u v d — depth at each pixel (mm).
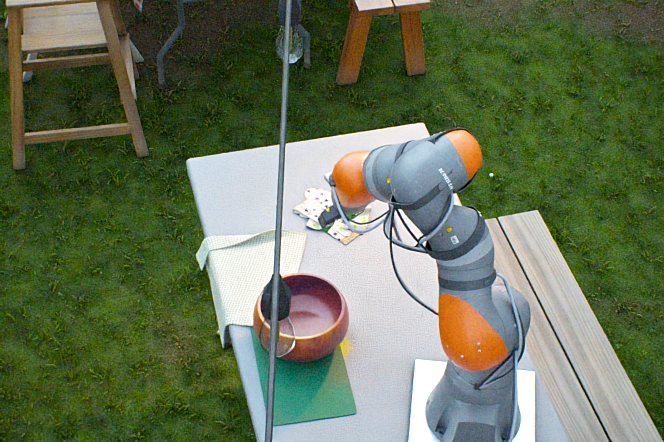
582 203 4898
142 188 4905
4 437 4108
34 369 4297
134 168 4981
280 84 5351
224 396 4236
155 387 4256
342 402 3317
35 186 4901
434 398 3231
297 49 5515
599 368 3782
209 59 5455
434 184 2775
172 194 4886
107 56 5223
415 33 5250
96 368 4305
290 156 3963
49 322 4439
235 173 3905
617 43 5589
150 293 4540
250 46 5523
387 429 3265
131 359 4334
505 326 2940
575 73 5415
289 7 1915
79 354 4345
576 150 5105
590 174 5011
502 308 2952
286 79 1789
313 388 3346
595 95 5343
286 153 3972
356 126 5178
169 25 5613
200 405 4209
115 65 4754
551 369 3775
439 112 5248
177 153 5045
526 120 5225
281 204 1602
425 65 5457
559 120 5229
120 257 4656
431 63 5468
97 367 4308
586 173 5014
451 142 2801
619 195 4933
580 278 4632
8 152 4996
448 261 2886
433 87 5358
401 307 3548
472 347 2922
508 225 4181
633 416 3665
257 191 3853
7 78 5341
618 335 4452
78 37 4729
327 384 3356
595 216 4851
